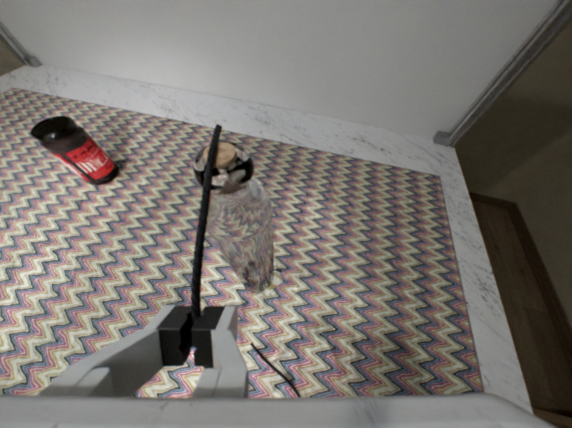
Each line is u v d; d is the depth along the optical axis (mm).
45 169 456
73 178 446
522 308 1097
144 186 442
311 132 577
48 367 266
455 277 362
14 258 343
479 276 366
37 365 267
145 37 567
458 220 432
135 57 624
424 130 580
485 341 308
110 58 648
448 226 421
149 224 392
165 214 406
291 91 589
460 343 305
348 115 603
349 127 599
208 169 101
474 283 358
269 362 282
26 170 452
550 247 1166
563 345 995
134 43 589
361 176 489
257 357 285
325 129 588
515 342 1004
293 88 580
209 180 99
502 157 1199
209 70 599
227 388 54
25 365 266
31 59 704
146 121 570
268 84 589
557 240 1140
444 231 414
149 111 598
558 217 1162
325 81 543
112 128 547
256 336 299
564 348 988
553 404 873
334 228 406
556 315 1053
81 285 325
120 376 66
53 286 322
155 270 344
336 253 377
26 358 270
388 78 499
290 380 272
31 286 320
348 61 492
